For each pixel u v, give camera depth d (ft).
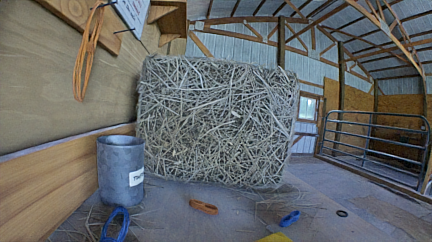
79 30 0.761
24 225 0.315
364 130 14.472
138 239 0.675
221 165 1.438
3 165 0.279
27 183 0.395
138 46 2.010
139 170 1.014
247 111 1.406
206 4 10.148
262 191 1.431
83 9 0.683
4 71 0.319
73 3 0.578
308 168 9.890
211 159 1.435
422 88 7.300
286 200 1.232
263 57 12.689
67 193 0.680
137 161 0.990
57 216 0.555
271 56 12.756
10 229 0.230
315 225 0.854
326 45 13.315
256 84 1.406
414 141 8.317
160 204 1.066
